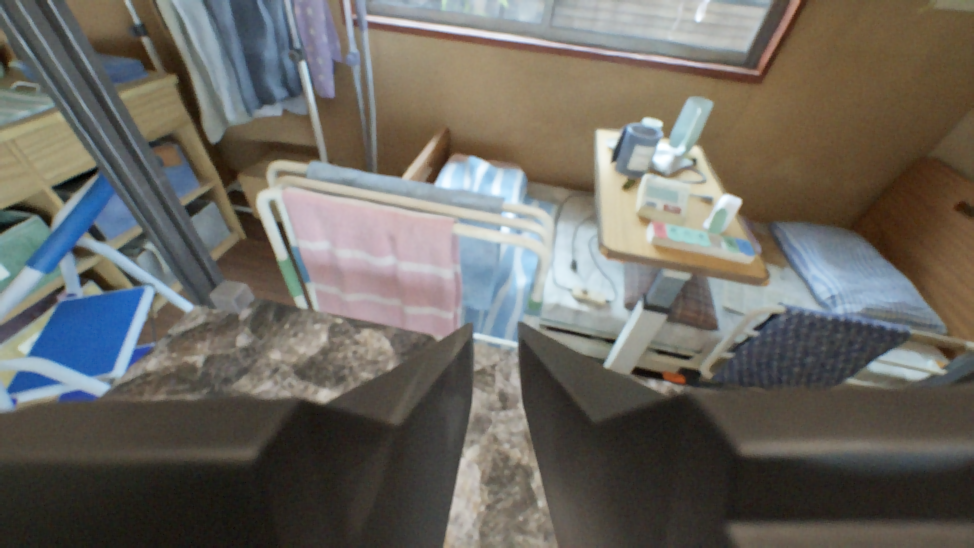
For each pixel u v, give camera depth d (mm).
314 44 1359
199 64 1422
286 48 1489
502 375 547
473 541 395
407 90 1756
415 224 605
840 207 1697
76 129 394
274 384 508
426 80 1707
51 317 943
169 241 494
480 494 429
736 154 1639
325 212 630
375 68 1719
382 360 549
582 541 53
